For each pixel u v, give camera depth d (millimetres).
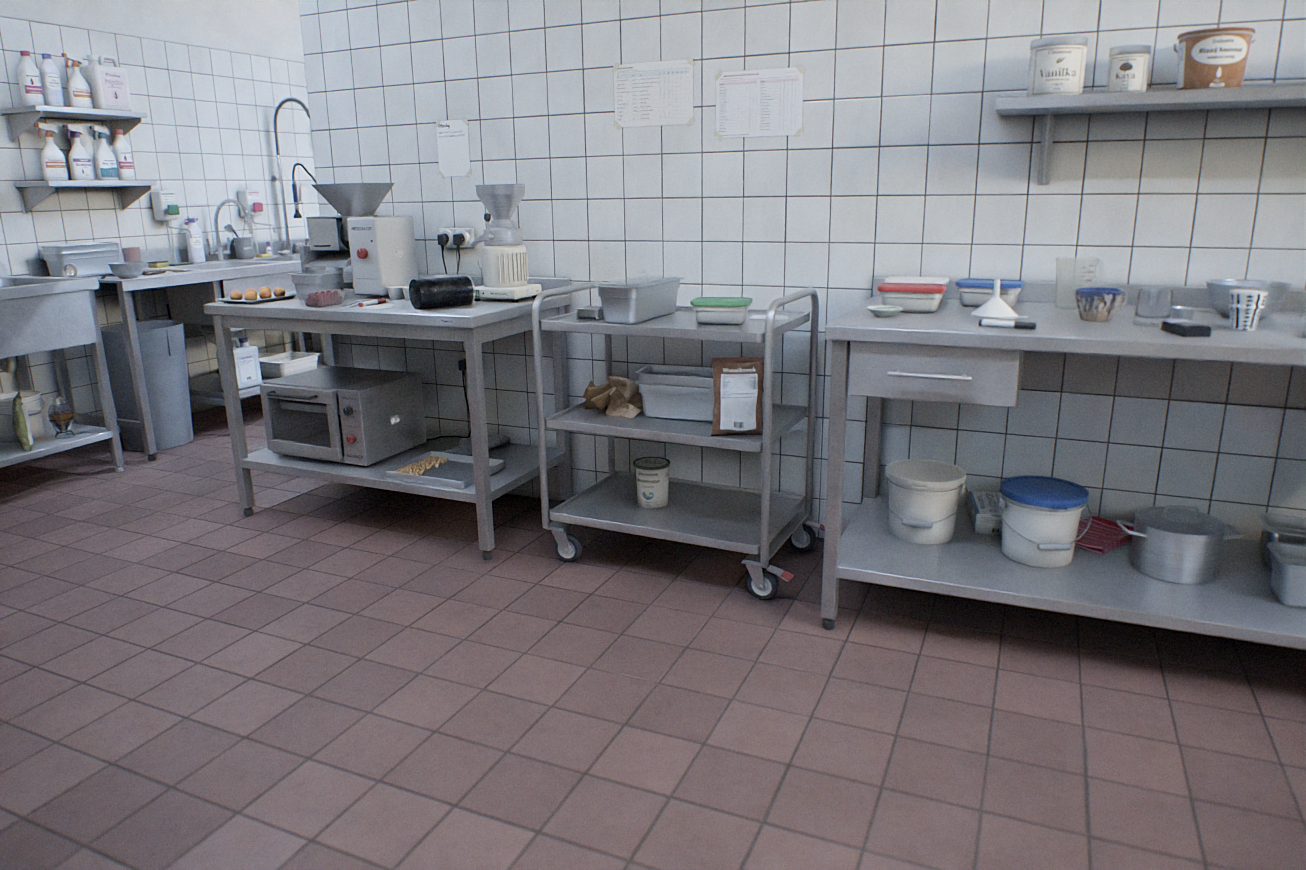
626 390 3045
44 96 4130
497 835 1717
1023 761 1910
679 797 1819
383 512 3508
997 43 2557
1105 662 2303
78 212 4456
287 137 5653
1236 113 2362
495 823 1750
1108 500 2744
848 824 1731
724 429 2665
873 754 1947
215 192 5199
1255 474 2558
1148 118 2450
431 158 3448
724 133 2952
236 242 5265
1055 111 2446
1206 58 2198
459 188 3430
